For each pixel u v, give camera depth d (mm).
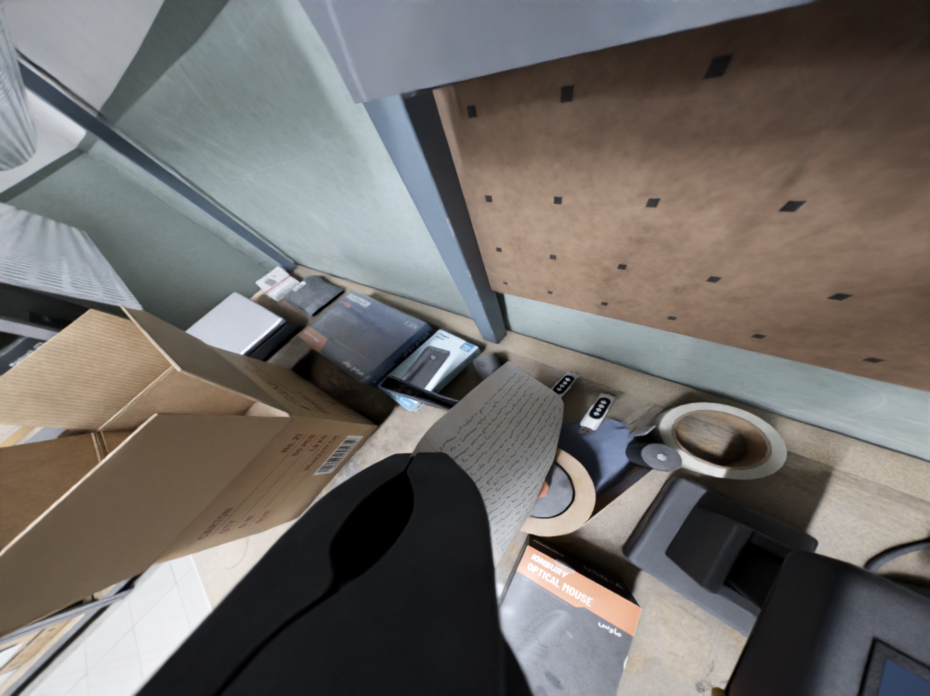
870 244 98
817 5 63
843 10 62
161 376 376
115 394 351
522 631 209
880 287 109
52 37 277
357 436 368
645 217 130
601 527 258
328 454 338
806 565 126
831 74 70
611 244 154
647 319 202
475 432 177
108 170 835
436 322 471
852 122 76
